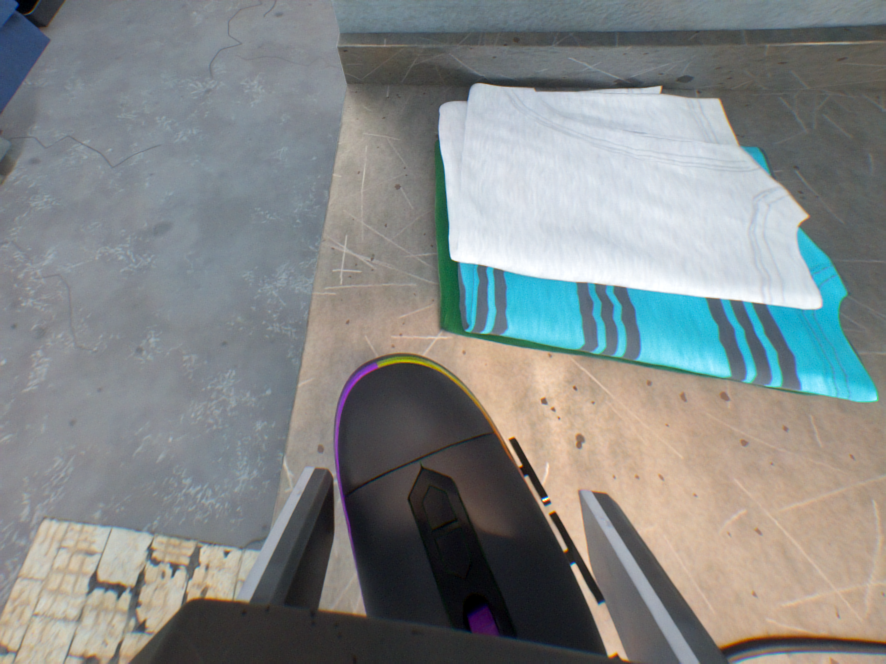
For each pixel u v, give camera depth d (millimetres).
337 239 328
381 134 373
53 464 1015
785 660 204
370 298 302
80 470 1001
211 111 1521
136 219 1327
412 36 350
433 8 330
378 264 314
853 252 284
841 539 220
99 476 991
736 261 261
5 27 1637
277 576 94
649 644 89
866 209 297
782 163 319
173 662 69
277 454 969
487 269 282
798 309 257
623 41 323
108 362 1115
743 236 271
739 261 261
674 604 88
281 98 1516
